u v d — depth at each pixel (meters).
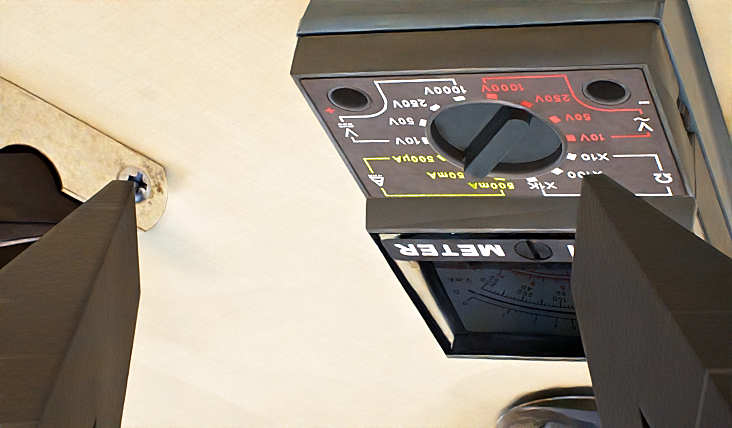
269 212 0.433
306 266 0.453
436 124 0.342
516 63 0.318
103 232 0.124
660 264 0.121
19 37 0.388
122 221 0.128
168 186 0.431
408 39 0.328
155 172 0.421
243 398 0.530
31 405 0.104
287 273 0.458
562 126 0.330
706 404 0.109
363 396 0.513
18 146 0.417
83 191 0.408
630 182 0.342
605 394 0.131
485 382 0.490
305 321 0.479
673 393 0.115
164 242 0.456
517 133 0.330
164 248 0.459
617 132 0.329
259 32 0.370
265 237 0.444
